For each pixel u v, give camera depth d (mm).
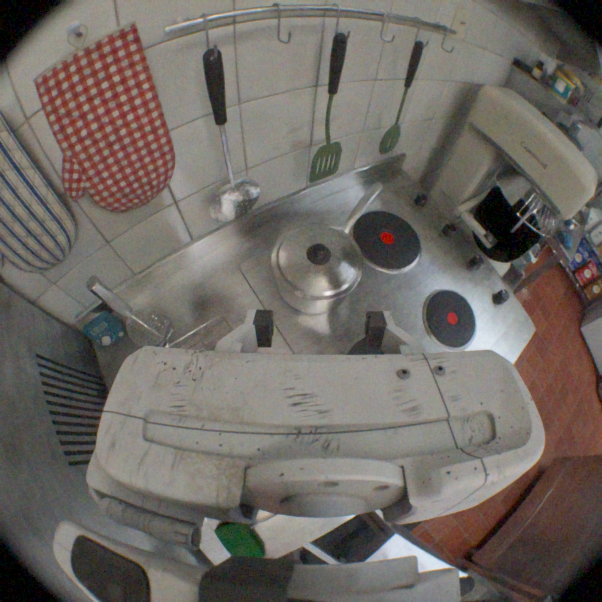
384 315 165
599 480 562
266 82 356
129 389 103
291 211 702
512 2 217
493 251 804
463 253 694
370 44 357
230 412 99
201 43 235
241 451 88
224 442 91
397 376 114
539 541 601
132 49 164
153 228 485
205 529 404
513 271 1047
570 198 443
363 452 88
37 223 246
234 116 387
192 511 75
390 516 88
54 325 412
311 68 368
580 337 1641
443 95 590
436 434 92
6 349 228
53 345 381
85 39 119
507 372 109
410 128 673
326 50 341
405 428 96
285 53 317
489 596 596
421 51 344
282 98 403
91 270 446
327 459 72
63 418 308
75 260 396
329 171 559
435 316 605
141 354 121
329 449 90
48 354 350
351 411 101
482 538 1034
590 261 1501
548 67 579
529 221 786
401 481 74
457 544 1035
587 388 1451
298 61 343
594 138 1033
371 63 405
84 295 477
